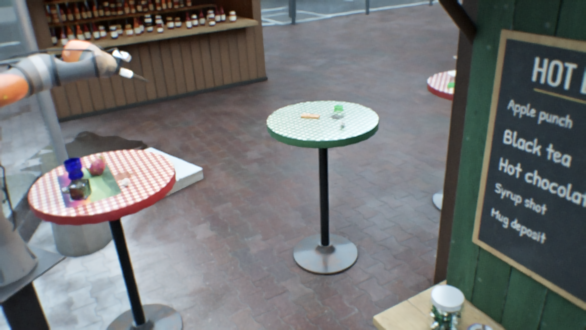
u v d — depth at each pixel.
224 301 3.046
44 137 5.906
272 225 3.825
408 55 8.815
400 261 3.322
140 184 2.297
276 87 7.350
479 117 1.355
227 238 3.690
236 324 2.856
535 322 1.363
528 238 1.298
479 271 1.511
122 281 3.277
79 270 3.412
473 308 1.570
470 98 1.366
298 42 10.409
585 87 1.056
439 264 1.727
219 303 3.030
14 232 1.899
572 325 1.257
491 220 1.399
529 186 1.253
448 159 1.552
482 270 1.498
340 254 3.383
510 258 1.372
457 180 1.540
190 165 4.690
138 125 6.120
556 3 1.075
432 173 4.497
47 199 2.206
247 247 3.569
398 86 7.081
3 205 3.630
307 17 13.093
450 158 1.543
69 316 2.983
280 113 3.122
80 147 5.547
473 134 1.390
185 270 3.355
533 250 1.294
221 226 3.851
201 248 3.587
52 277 3.353
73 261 3.516
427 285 3.082
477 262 1.513
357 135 2.721
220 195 4.321
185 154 5.201
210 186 4.491
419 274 3.186
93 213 2.068
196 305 3.025
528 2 1.134
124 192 2.231
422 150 4.977
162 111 6.582
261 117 6.151
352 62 8.543
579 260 1.178
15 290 1.842
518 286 1.386
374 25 11.871
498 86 1.259
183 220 3.962
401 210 3.931
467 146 1.422
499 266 1.432
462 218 1.518
